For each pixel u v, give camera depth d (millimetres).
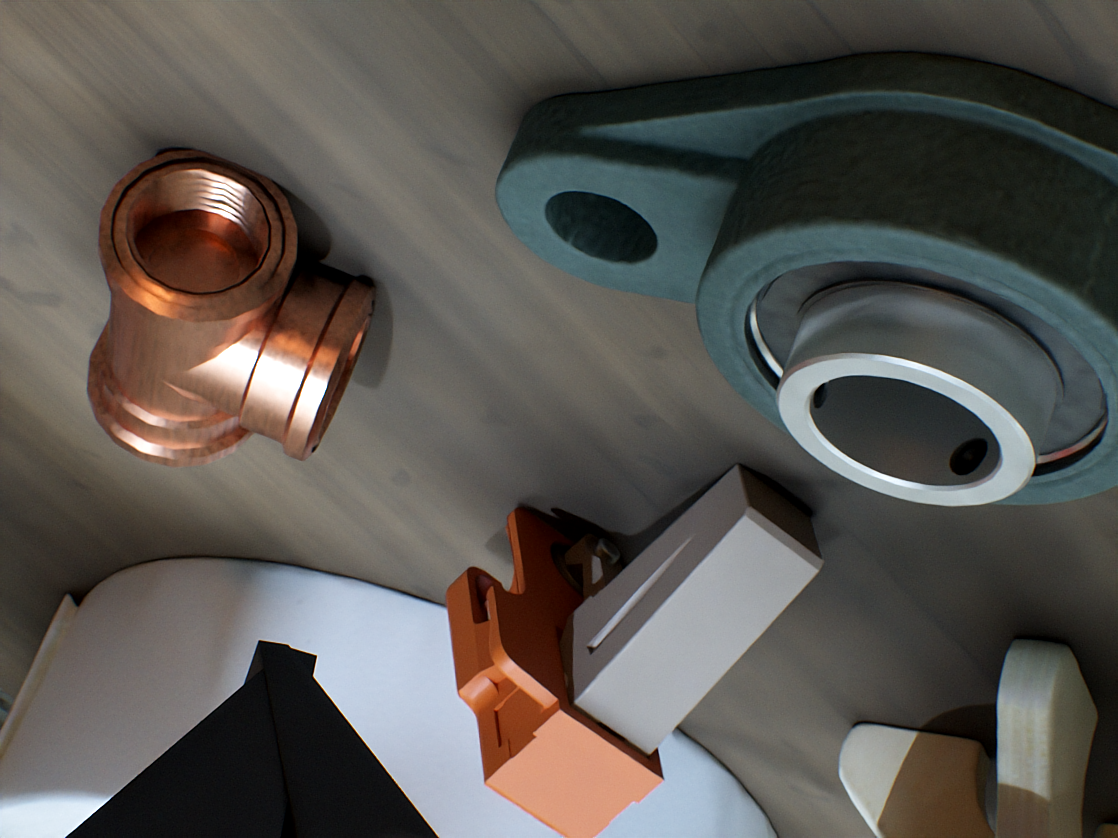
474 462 510
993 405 373
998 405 373
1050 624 490
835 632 518
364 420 511
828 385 396
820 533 490
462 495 522
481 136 426
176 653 569
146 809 132
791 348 400
